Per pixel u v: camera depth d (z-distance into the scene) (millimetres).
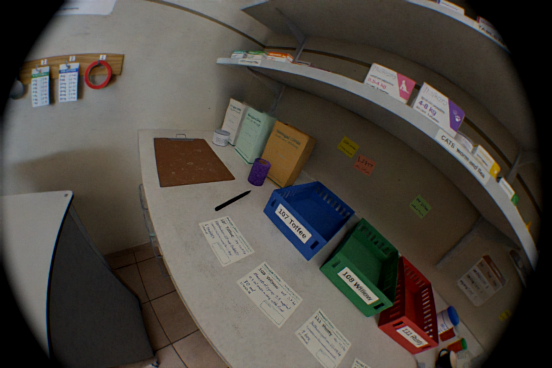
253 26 477
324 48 423
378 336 188
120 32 191
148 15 212
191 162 445
